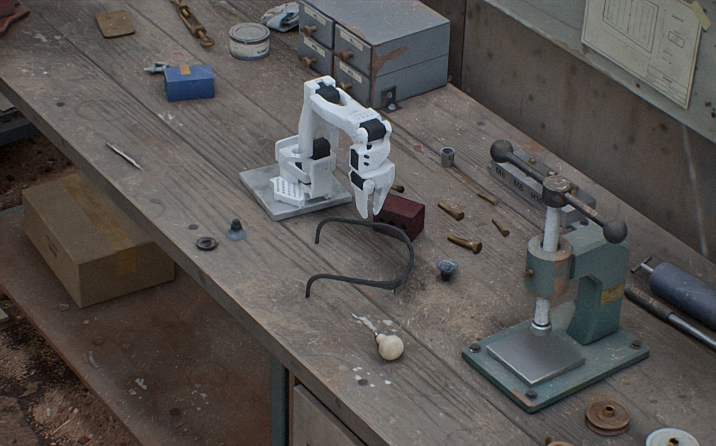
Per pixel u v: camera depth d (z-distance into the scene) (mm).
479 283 2809
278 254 2859
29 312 3784
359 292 2778
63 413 3774
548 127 3204
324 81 2823
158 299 3841
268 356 3685
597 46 2968
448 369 2621
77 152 3118
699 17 2729
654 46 2844
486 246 2899
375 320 2718
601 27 2942
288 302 2750
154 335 3732
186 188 3017
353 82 3267
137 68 3371
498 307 2756
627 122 3007
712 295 2705
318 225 2864
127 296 3846
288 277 2806
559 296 2785
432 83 3321
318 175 2900
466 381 2602
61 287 3865
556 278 2493
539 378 2556
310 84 2811
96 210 3899
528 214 2982
